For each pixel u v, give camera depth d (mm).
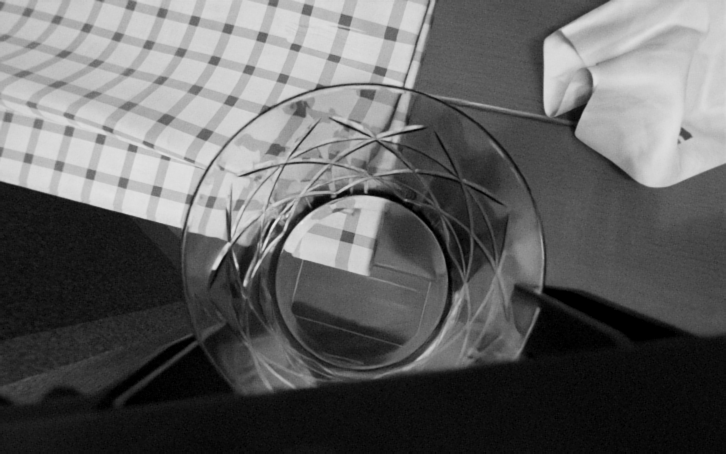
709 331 275
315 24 318
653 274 282
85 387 722
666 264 282
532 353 88
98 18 341
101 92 294
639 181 262
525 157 299
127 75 314
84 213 976
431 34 316
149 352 859
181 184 325
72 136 341
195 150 277
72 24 341
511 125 302
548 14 305
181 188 325
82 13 343
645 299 282
